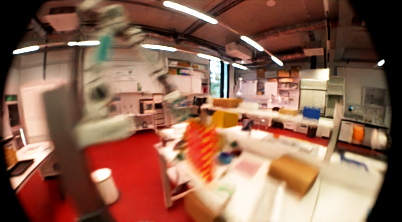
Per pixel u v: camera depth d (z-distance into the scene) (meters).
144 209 1.234
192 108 5.487
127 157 2.513
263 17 2.532
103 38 0.348
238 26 3.247
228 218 0.380
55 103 0.223
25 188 0.771
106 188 1.168
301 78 3.825
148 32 3.340
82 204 0.287
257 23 2.895
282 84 4.993
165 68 4.669
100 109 0.372
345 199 0.289
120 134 0.408
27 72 1.711
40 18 1.061
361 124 2.077
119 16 0.354
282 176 0.507
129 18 2.576
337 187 0.380
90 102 0.355
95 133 0.340
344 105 2.648
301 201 0.386
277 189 0.462
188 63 5.008
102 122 0.360
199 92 5.614
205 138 0.564
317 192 0.403
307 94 4.185
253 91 6.410
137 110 4.455
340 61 2.705
